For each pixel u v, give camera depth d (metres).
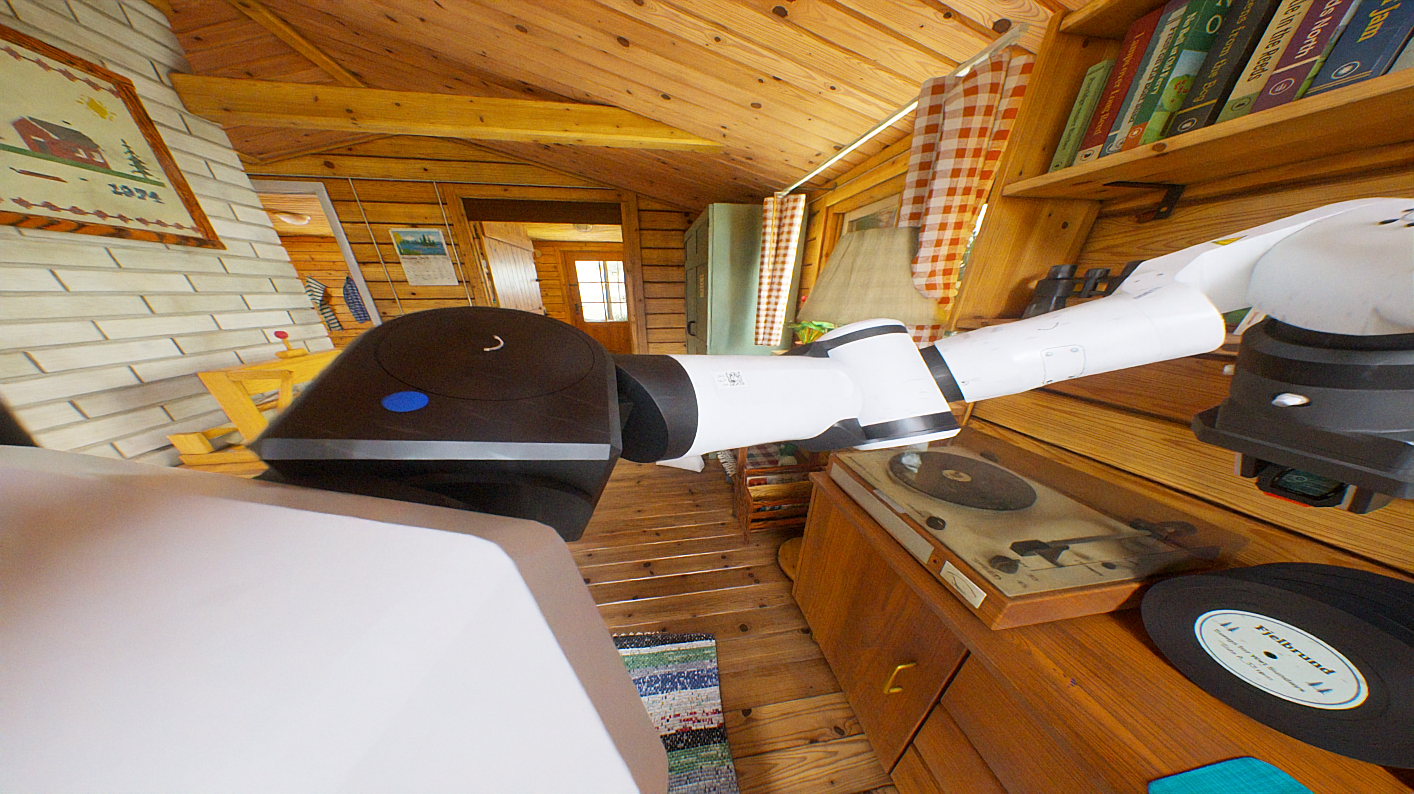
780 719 0.847
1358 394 0.203
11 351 0.743
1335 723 0.311
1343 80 0.313
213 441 1.071
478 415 0.114
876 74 0.809
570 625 0.065
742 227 1.591
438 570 0.054
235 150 1.754
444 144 1.955
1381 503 0.258
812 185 1.496
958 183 0.633
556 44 0.961
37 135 0.789
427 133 1.217
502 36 0.980
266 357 1.242
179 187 1.025
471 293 2.320
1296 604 0.340
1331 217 0.196
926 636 0.525
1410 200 0.182
